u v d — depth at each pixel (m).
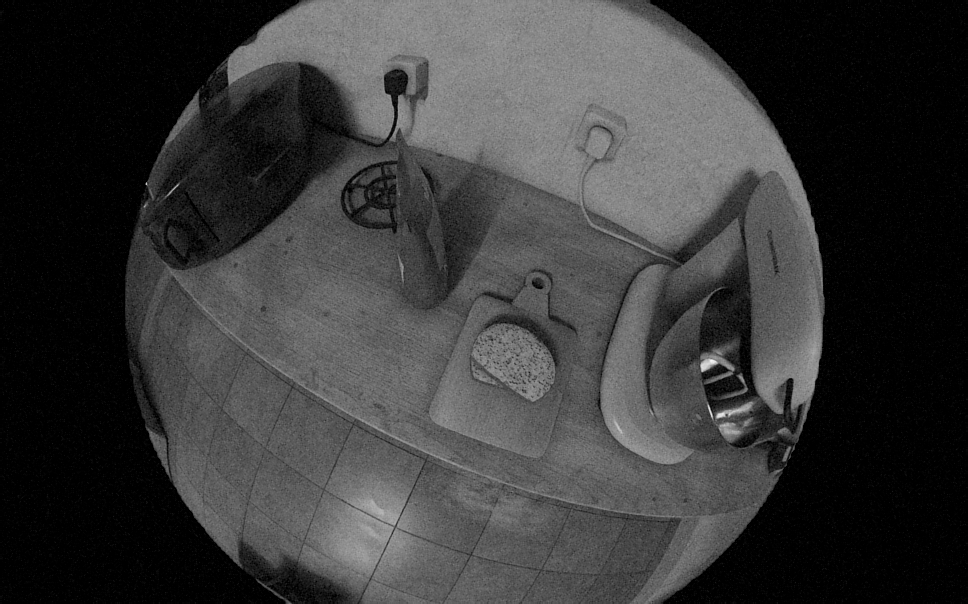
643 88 0.297
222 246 0.380
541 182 0.545
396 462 1.071
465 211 0.508
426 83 0.426
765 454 0.360
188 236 0.305
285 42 0.343
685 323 0.278
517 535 0.985
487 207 0.517
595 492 0.342
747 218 0.254
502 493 1.061
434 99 0.459
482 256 0.473
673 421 0.267
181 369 1.029
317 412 1.106
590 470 0.356
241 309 0.390
